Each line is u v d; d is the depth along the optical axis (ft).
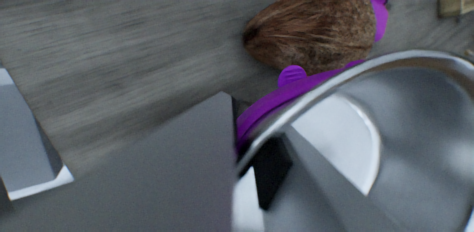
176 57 0.797
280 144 0.170
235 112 0.198
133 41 0.730
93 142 0.726
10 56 0.608
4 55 0.603
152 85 0.777
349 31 0.654
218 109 0.171
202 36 0.825
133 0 0.712
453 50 1.628
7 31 0.598
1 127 1.892
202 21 0.816
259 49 0.751
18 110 1.922
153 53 0.762
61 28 0.646
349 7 0.647
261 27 0.724
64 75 0.666
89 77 0.694
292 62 0.758
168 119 0.819
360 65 0.168
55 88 0.662
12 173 1.972
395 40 1.319
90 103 0.706
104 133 0.736
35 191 2.368
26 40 0.617
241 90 0.930
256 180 0.188
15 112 1.916
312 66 0.738
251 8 0.891
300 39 0.694
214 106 0.175
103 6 0.681
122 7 0.702
